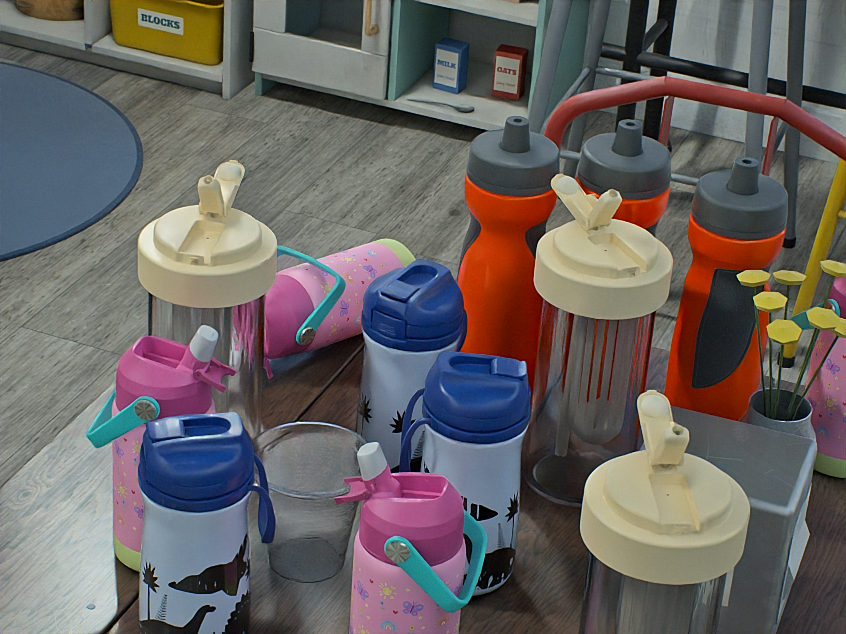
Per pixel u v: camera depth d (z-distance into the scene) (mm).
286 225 3617
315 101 4079
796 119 2093
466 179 1645
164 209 3640
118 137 3867
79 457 1634
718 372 1638
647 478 1276
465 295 1679
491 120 3922
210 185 1498
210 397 1467
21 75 4083
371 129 3983
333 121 4004
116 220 3592
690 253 3623
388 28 3889
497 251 1650
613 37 4066
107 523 1561
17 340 3226
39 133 3860
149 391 1434
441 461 1457
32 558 1518
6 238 3499
